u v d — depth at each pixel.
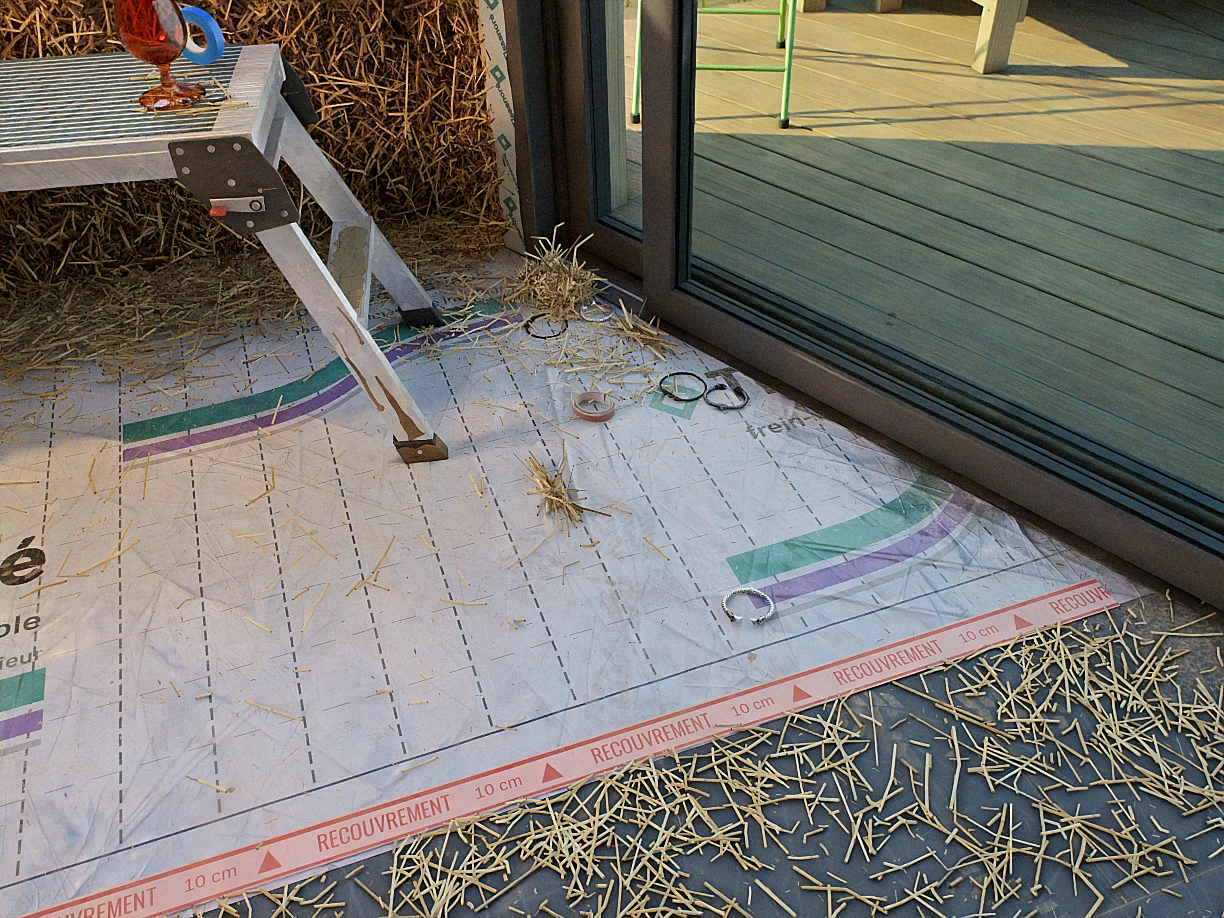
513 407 1.641
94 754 1.182
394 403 1.488
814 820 1.099
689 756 1.156
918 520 1.427
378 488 1.506
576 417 1.609
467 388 1.680
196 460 1.564
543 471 1.496
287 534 1.440
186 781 1.154
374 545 1.419
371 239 1.605
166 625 1.323
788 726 1.186
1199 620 1.280
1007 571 1.353
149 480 1.533
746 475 1.505
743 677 1.239
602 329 1.796
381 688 1.240
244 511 1.477
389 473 1.531
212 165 1.257
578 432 1.589
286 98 1.518
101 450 1.580
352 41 1.792
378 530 1.441
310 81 1.808
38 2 1.567
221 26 1.725
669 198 1.638
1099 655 1.249
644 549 1.400
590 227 1.941
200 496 1.503
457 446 1.573
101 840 1.104
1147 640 1.264
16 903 1.054
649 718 1.196
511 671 1.253
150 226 1.859
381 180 1.960
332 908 1.042
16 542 1.442
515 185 1.896
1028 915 1.013
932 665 1.242
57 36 1.639
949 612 1.304
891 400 1.509
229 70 1.390
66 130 1.257
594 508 1.462
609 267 1.947
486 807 1.118
